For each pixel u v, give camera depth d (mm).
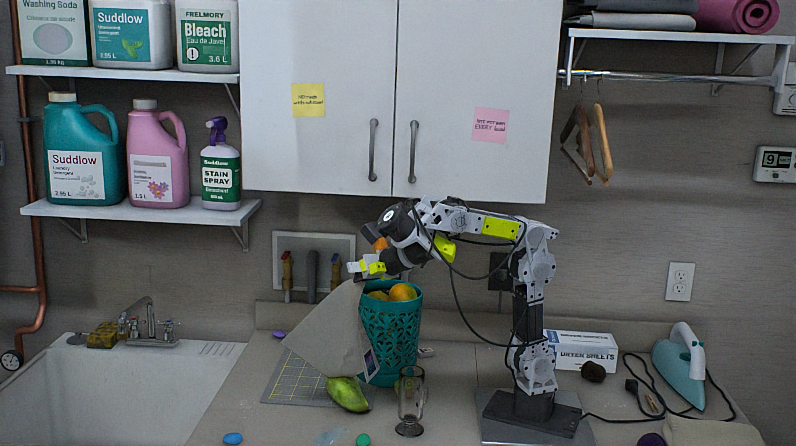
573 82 1963
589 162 1544
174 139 1969
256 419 1686
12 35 1960
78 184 1936
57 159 1920
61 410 2150
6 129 2102
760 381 2147
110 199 1958
